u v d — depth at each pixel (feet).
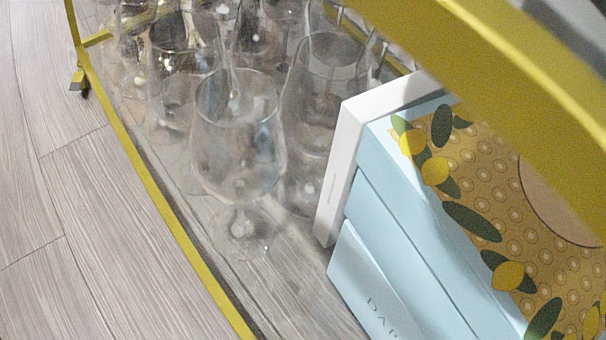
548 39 0.207
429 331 1.137
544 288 0.848
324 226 1.671
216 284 1.601
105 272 1.883
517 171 1.035
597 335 0.772
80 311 1.748
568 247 0.915
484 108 0.222
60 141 2.288
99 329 1.716
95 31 2.888
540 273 0.869
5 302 1.664
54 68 2.634
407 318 1.242
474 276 0.873
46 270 1.831
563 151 0.190
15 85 2.516
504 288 0.843
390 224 1.147
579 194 0.190
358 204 1.277
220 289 1.591
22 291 1.733
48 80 2.564
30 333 1.612
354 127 1.214
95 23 2.945
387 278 1.266
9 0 3.188
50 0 3.132
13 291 1.717
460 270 0.913
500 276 0.860
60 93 2.504
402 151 1.032
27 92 2.486
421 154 1.033
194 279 1.927
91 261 1.903
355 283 1.482
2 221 1.930
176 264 1.959
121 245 1.976
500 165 1.040
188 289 1.895
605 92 0.188
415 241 1.045
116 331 1.726
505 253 0.894
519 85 0.197
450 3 0.212
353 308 1.588
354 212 1.319
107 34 2.409
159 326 1.774
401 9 0.239
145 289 1.866
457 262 0.915
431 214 0.950
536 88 0.189
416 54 0.246
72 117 2.400
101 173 2.198
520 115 0.204
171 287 1.889
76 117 2.403
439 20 0.220
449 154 1.043
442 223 0.926
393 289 1.256
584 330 0.784
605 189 0.174
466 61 0.218
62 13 3.014
